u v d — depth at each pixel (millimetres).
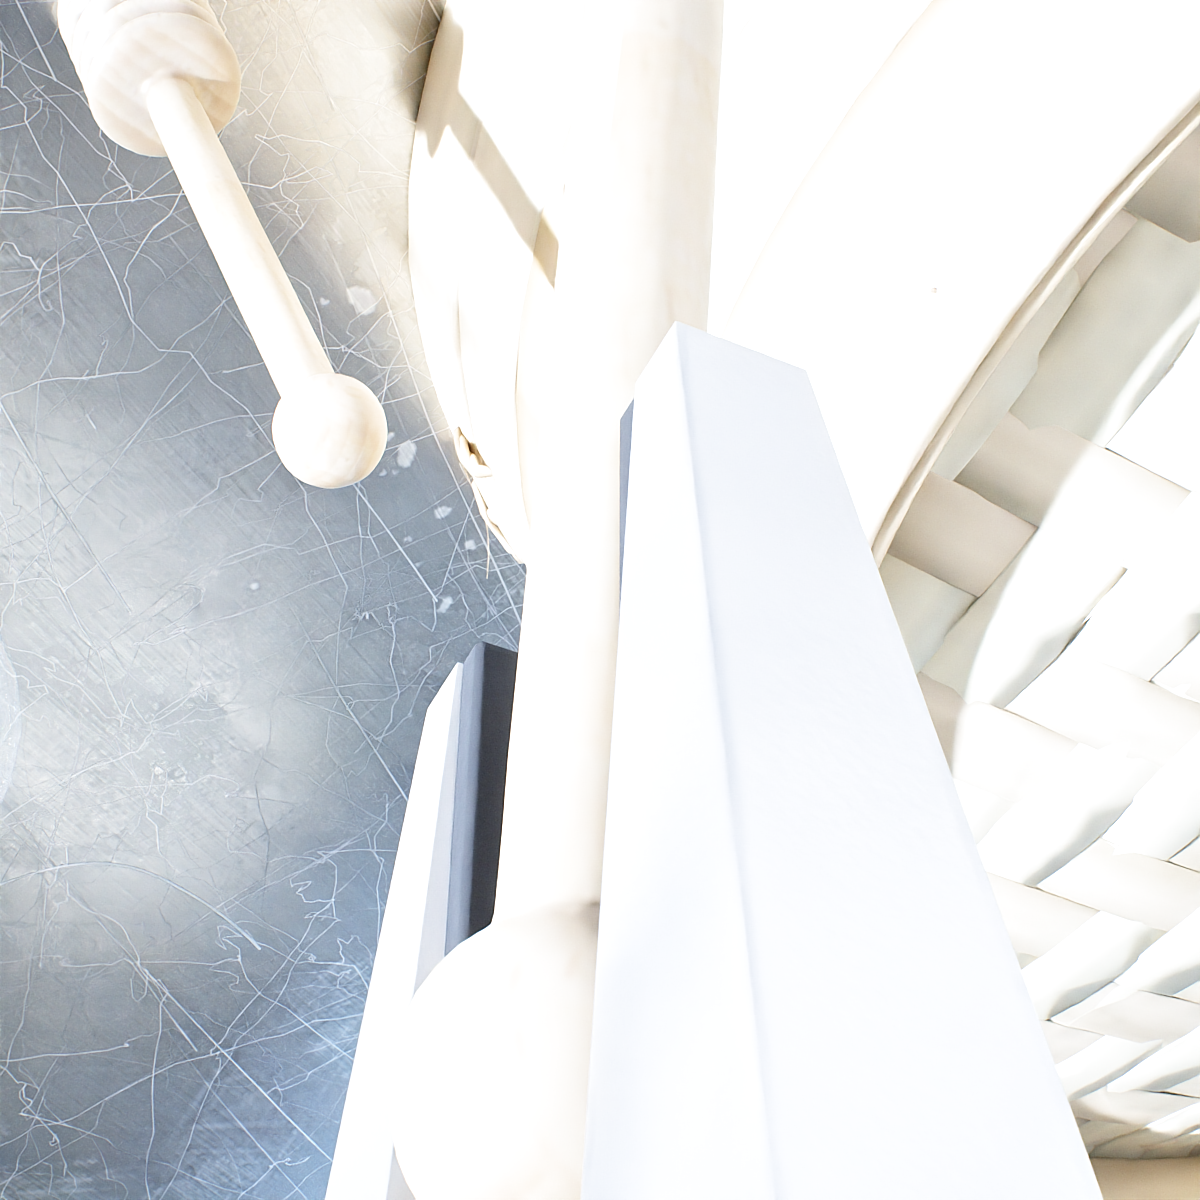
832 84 257
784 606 74
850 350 245
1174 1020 321
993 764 278
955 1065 60
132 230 348
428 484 398
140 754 414
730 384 85
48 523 376
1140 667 269
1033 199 228
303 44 339
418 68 348
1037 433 251
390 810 445
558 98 307
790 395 87
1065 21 233
